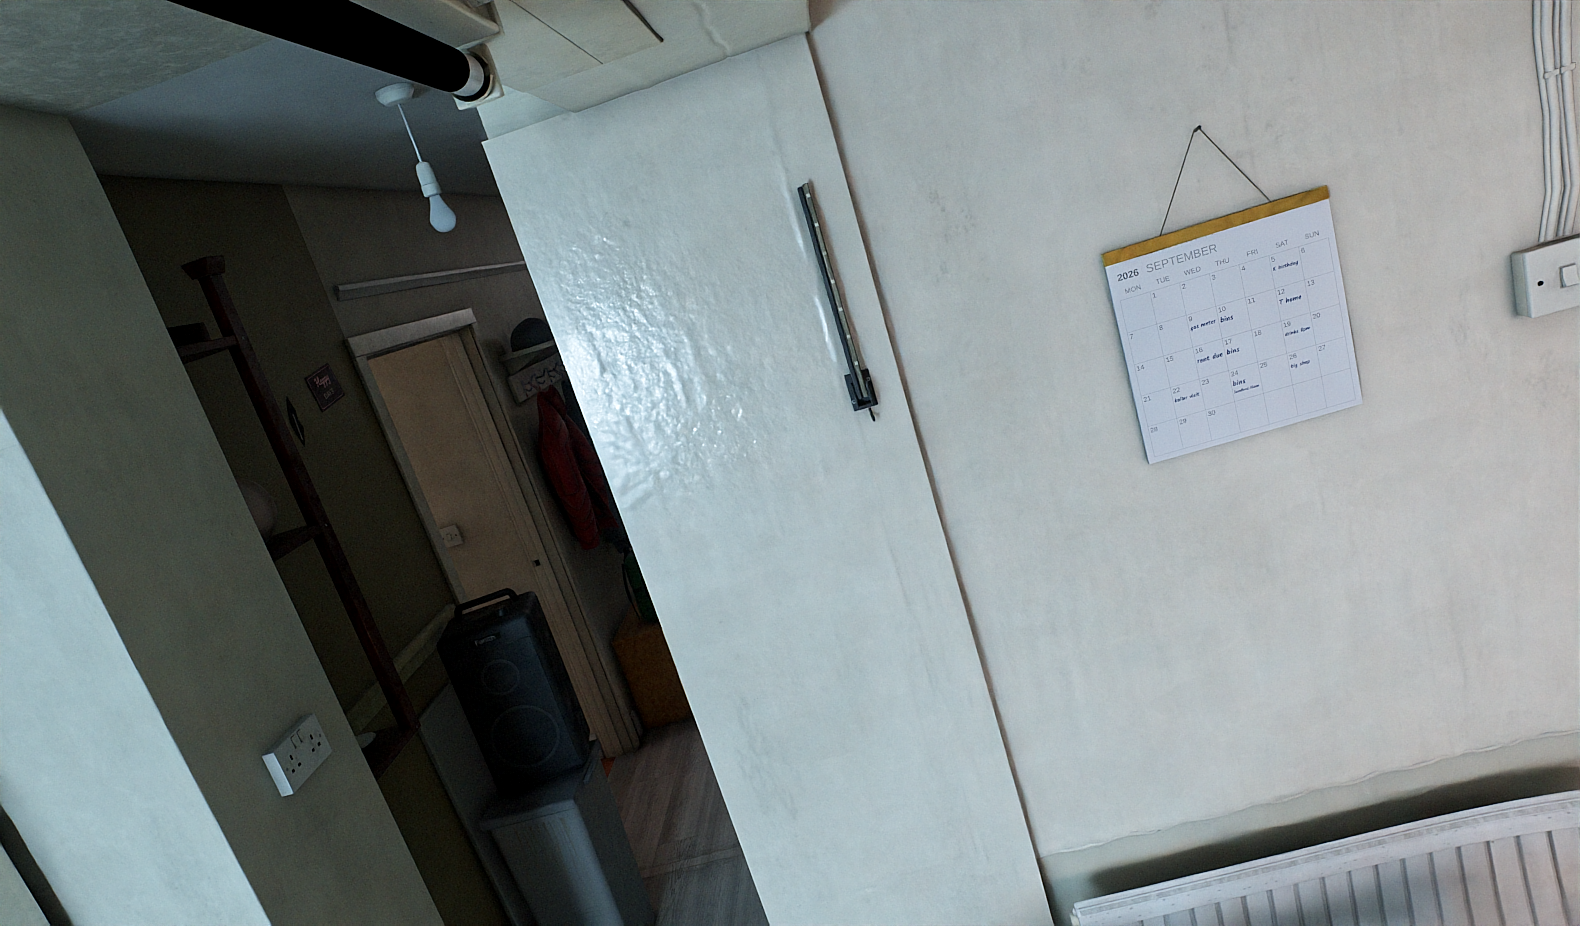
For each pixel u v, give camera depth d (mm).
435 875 2599
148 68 1586
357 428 2849
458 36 629
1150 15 1179
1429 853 1375
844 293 1266
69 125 1689
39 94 1567
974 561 1383
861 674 1415
